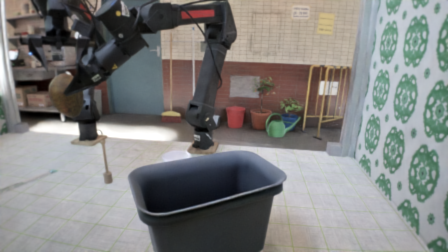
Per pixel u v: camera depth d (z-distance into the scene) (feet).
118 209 1.638
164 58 12.060
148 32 1.843
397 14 1.806
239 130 11.322
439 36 1.329
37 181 1.906
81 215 1.548
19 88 11.825
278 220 1.592
